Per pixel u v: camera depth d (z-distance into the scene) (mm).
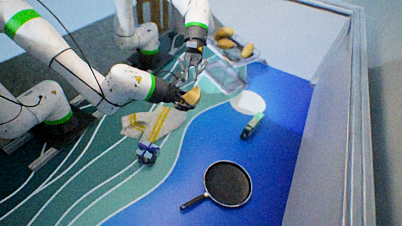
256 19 1591
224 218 938
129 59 1589
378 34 1238
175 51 1735
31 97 915
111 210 916
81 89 749
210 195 989
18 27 669
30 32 678
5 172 981
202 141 1202
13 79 2614
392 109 726
